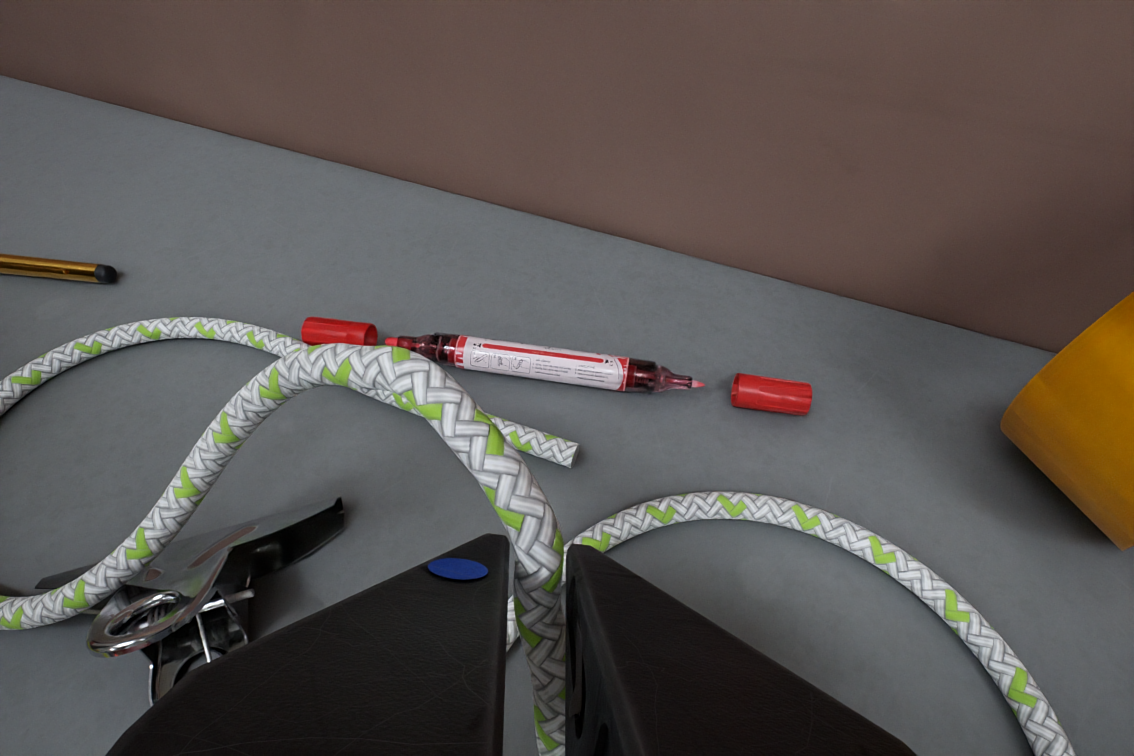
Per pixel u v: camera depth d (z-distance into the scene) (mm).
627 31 191
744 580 158
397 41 228
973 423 189
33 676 145
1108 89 154
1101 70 152
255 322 218
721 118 200
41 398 197
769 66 182
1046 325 209
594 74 207
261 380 112
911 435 186
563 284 229
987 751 134
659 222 243
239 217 256
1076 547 164
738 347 209
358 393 197
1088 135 163
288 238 247
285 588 158
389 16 222
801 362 205
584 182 243
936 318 224
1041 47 153
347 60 244
